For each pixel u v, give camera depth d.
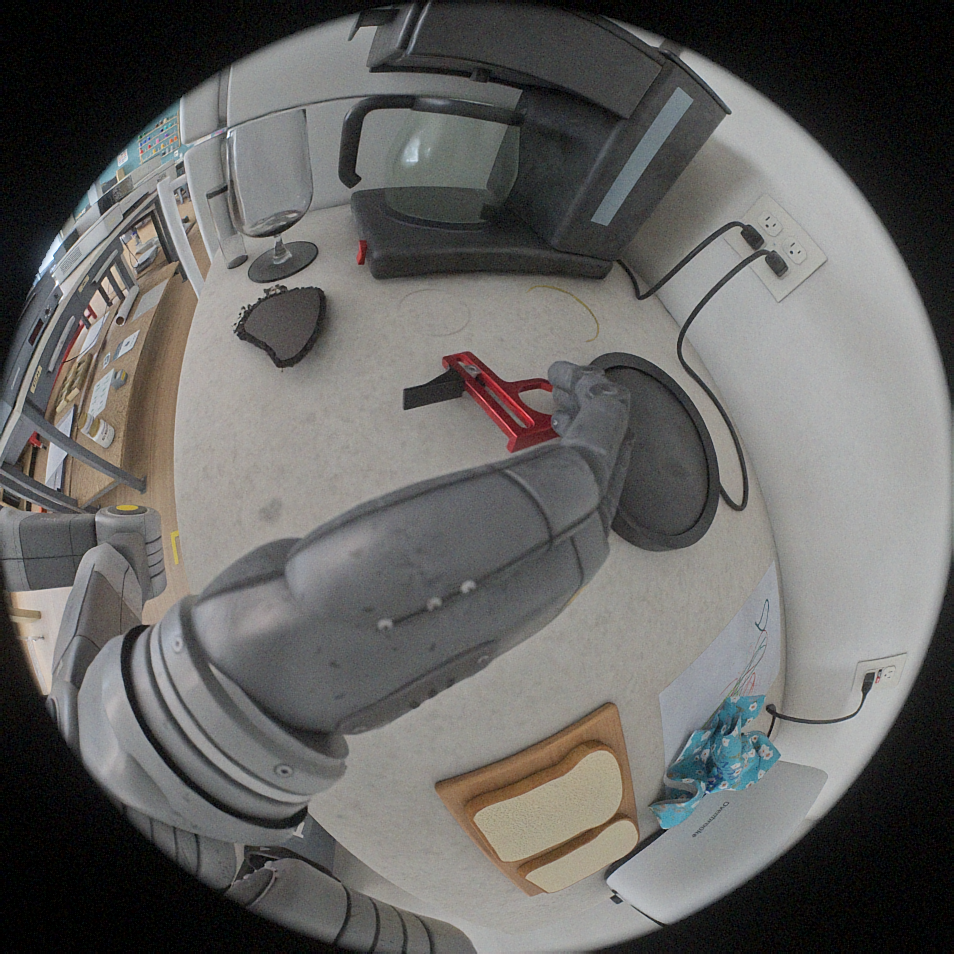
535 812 0.109
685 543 0.196
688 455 0.233
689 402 0.251
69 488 0.420
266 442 0.166
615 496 0.081
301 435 0.173
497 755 0.142
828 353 0.139
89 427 0.486
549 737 0.151
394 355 0.206
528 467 0.056
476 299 0.243
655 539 0.189
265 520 0.153
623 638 0.186
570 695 0.165
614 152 0.117
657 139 0.090
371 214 0.204
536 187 0.206
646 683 0.179
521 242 0.233
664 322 0.329
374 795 0.113
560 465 0.056
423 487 0.053
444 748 0.137
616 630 0.186
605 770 0.128
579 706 0.164
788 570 0.256
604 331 0.276
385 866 0.079
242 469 0.157
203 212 0.144
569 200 0.186
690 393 0.291
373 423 0.187
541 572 0.060
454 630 0.052
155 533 0.175
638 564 0.205
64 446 0.246
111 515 0.126
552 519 0.053
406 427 0.192
